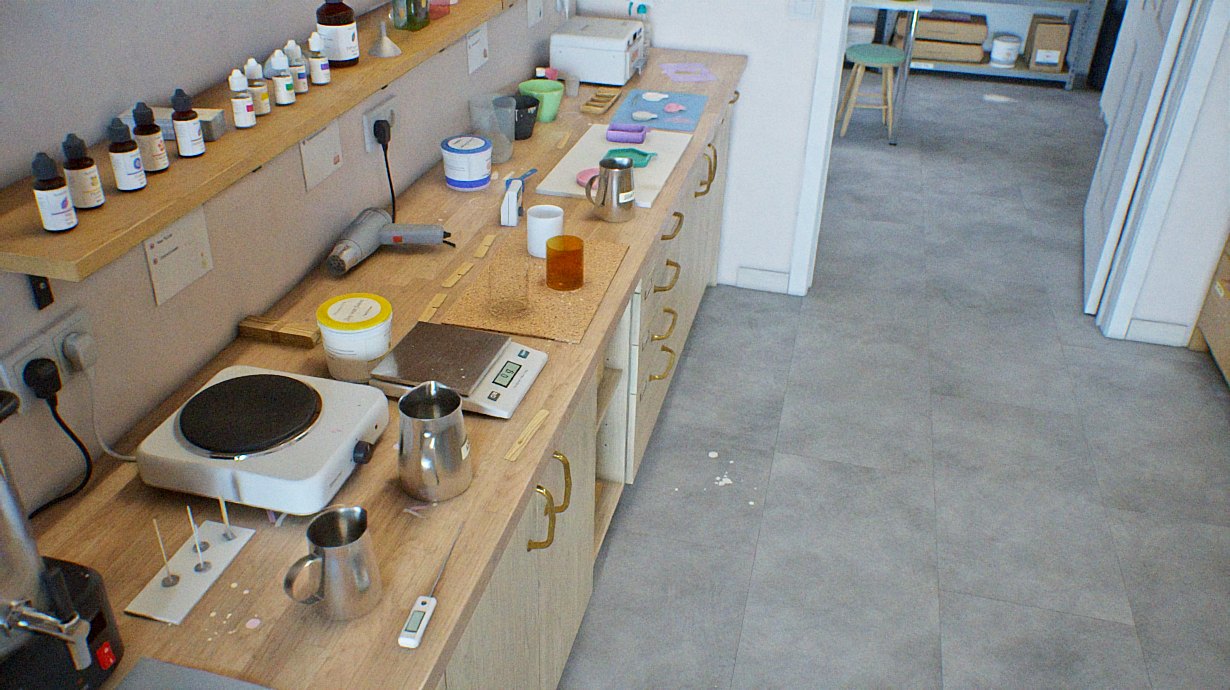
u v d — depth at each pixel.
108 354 1.460
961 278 4.054
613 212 2.225
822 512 2.786
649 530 2.704
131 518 1.357
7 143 1.229
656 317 2.616
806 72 3.479
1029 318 3.780
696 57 3.446
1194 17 3.170
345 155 2.067
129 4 1.398
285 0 1.771
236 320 1.768
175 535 1.331
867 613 2.464
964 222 4.540
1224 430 3.179
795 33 3.424
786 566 2.599
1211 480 2.956
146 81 1.454
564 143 2.667
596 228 2.208
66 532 1.330
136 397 1.535
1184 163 3.326
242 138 1.400
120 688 1.114
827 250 4.249
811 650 2.358
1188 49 3.201
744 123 3.621
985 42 6.777
